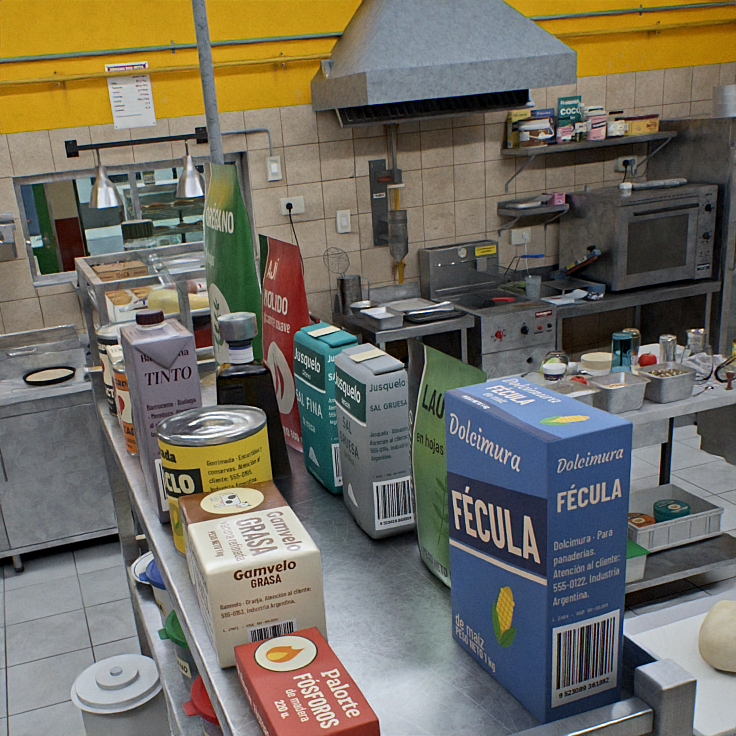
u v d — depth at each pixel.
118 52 4.322
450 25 4.183
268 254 1.045
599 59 5.115
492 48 4.155
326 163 4.827
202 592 0.666
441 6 4.233
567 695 0.548
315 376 0.887
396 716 0.576
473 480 0.570
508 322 4.629
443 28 4.166
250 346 0.939
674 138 5.150
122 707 1.297
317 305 5.071
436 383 0.684
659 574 3.333
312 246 4.951
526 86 4.212
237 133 4.636
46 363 4.319
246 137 4.657
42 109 4.329
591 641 0.540
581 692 0.551
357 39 4.332
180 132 4.550
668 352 3.271
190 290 2.618
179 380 0.850
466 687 0.598
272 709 0.547
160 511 0.888
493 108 4.571
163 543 0.852
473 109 4.545
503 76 4.163
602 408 3.043
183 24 4.398
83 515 4.307
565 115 5.068
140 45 4.369
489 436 0.541
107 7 4.273
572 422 0.507
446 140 4.989
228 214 1.105
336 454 0.896
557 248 5.418
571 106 5.068
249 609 0.632
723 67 5.366
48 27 4.225
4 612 4.002
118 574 4.237
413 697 0.593
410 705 0.586
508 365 4.712
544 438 0.488
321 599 0.645
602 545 0.518
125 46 4.351
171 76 4.457
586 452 0.494
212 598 0.623
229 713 0.596
